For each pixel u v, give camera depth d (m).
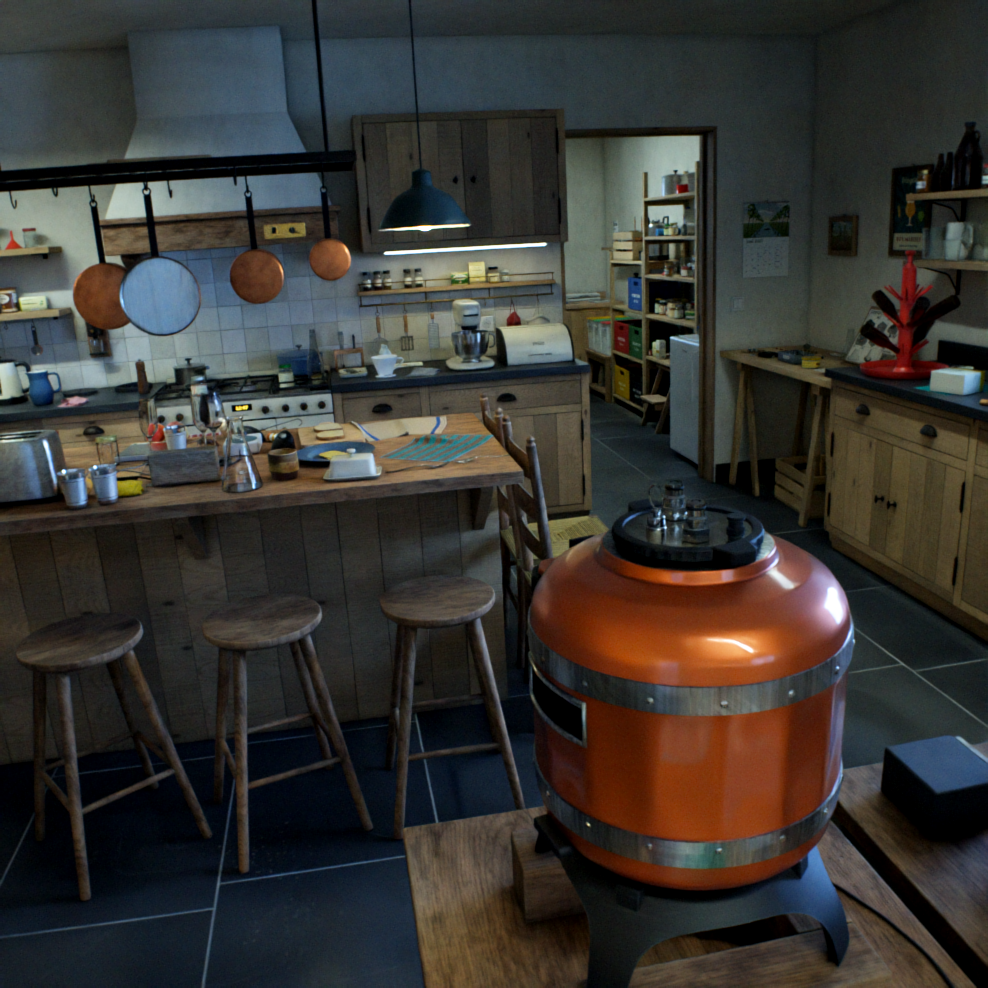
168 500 2.522
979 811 1.155
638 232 7.559
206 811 2.617
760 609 0.699
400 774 2.428
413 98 4.754
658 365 7.280
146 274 2.547
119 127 4.526
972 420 3.276
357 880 2.301
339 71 4.650
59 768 2.867
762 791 0.713
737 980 0.795
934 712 2.923
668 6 4.266
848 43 4.742
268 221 4.285
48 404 4.403
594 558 0.797
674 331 7.478
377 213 4.567
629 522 0.814
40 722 2.386
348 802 2.633
